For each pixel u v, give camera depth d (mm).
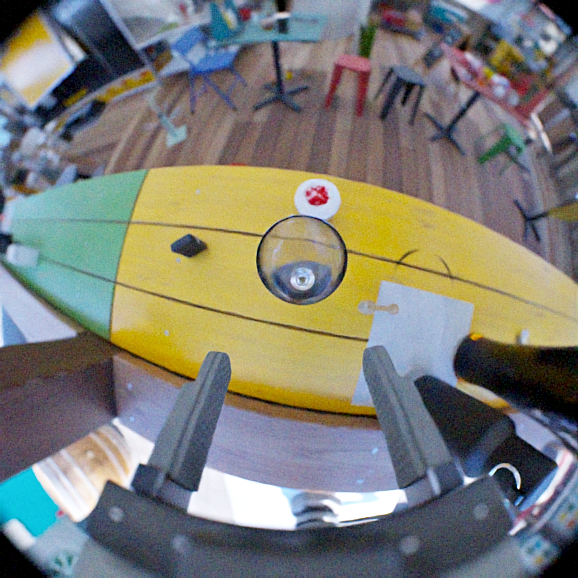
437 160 1265
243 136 1350
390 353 294
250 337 306
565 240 1124
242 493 448
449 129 1179
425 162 1268
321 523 324
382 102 1336
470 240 297
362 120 1312
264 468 243
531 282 281
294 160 1312
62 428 133
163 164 1376
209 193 324
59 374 152
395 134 1293
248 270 312
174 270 319
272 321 307
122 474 951
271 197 317
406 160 1276
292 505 406
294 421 248
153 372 271
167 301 316
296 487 238
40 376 120
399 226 305
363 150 1294
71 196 355
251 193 320
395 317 296
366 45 989
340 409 293
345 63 882
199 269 316
